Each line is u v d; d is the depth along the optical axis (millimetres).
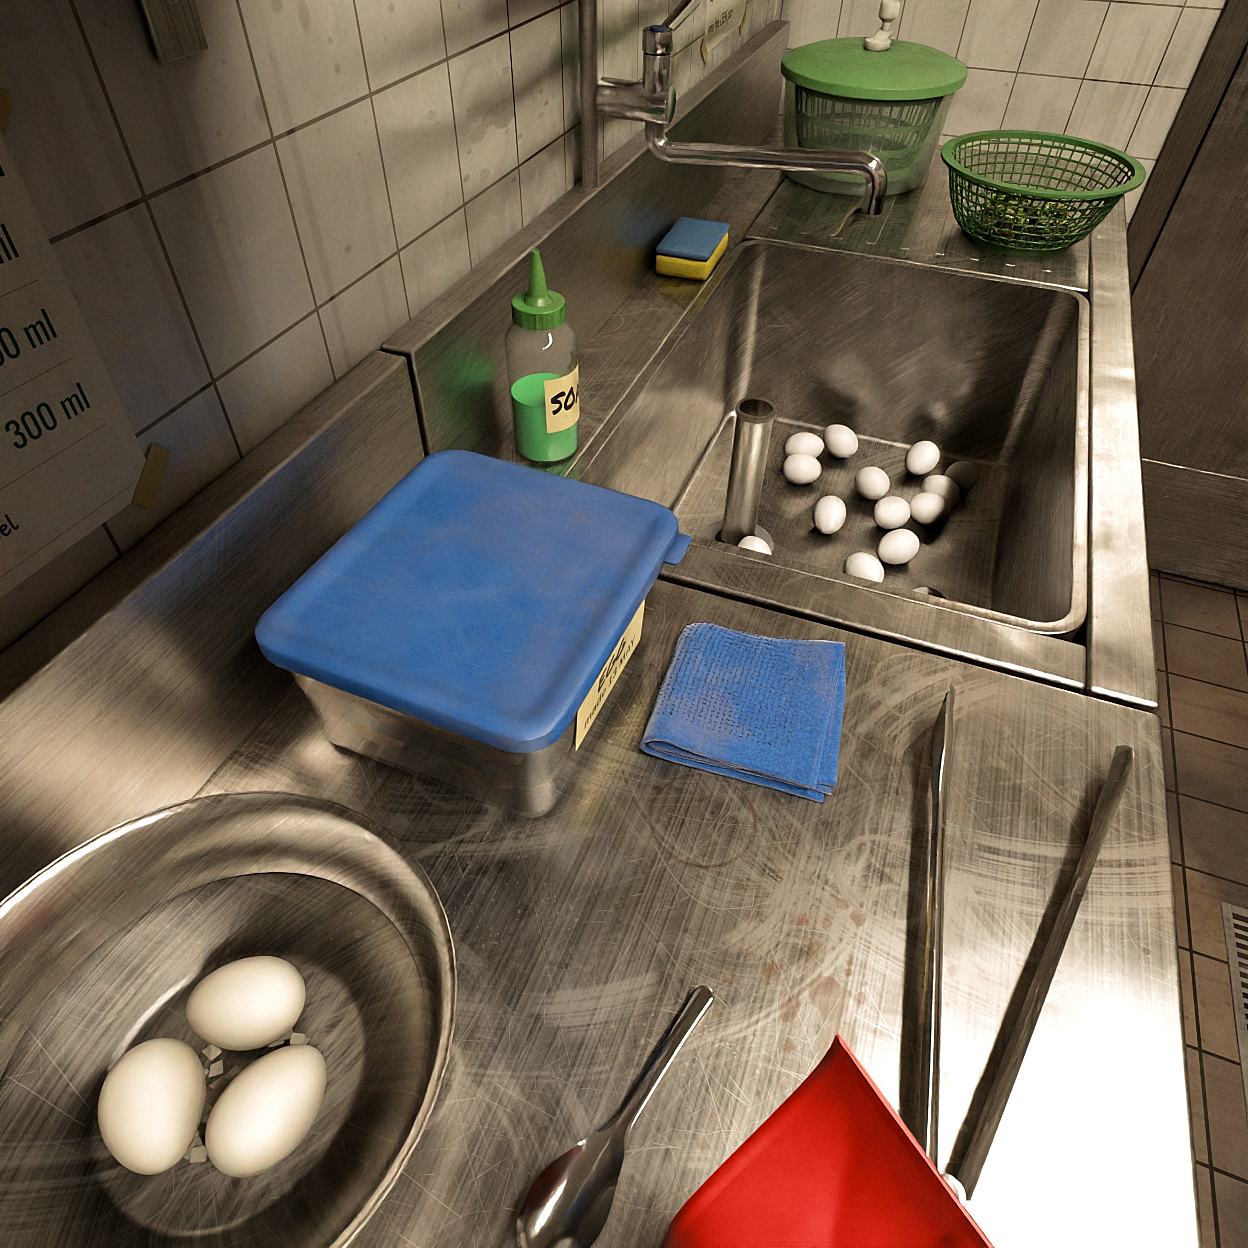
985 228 1137
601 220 885
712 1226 256
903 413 1237
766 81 1361
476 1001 445
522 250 750
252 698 556
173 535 473
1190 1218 385
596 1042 432
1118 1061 430
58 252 388
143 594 448
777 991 451
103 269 410
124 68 394
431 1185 388
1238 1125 1127
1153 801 537
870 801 533
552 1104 412
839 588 670
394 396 616
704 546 705
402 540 546
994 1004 448
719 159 795
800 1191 238
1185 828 1437
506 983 451
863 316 1164
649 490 1011
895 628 640
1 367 376
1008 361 1134
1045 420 1026
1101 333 974
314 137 516
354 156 553
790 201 1247
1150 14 1283
